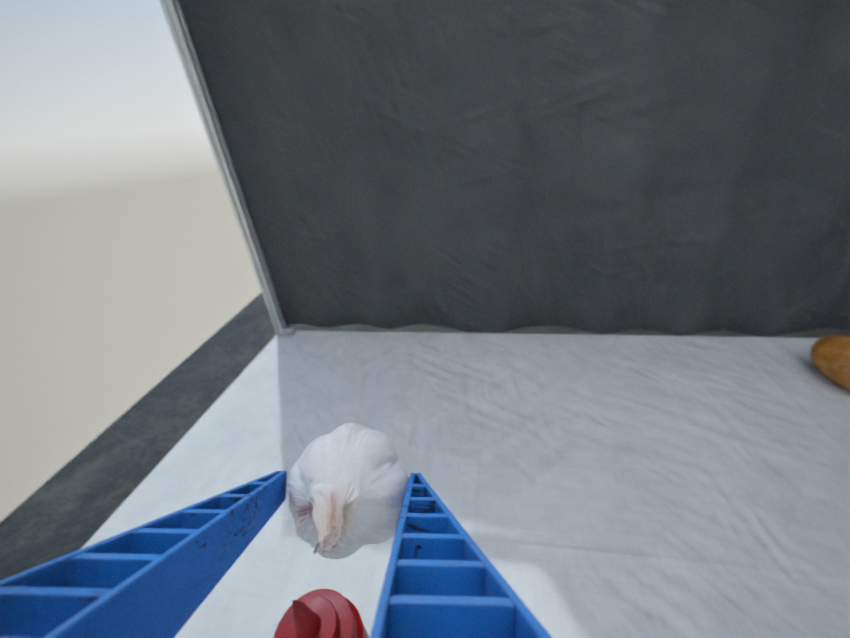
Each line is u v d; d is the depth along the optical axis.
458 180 0.644
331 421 0.598
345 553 0.139
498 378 0.658
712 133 0.560
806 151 0.557
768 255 0.639
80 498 1.387
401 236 0.734
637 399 0.588
